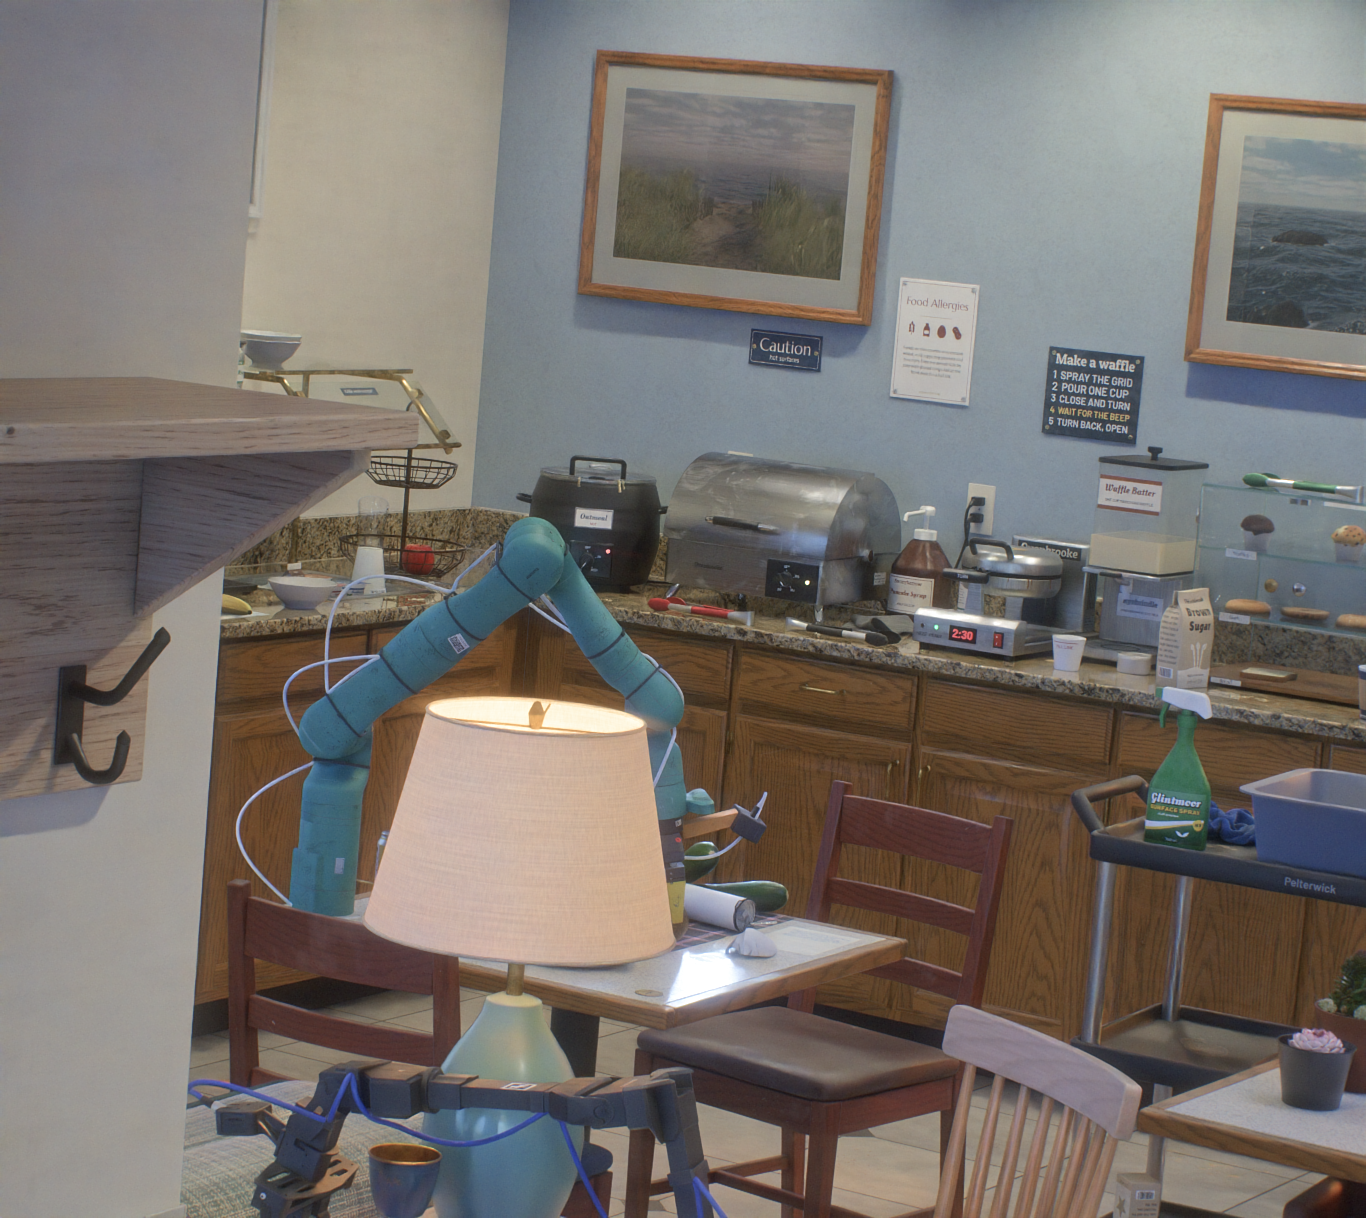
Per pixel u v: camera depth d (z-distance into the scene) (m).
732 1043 6.555
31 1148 2.306
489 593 5.776
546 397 9.713
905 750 8.506
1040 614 8.789
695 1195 3.716
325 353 9.258
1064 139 8.908
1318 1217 6.511
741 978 5.820
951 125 9.061
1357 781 6.682
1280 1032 6.818
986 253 9.032
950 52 9.051
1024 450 9.009
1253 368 8.658
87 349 2.251
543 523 5.803
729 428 9.433
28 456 1.917
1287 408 8.654
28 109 2.182
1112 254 8.860
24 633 2.208
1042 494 8.991
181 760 2.376
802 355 9.307
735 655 8.747
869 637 8.558
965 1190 7.595
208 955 8.157
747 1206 7.352
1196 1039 6.754
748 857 8.746
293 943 5.535
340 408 2.173
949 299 9.086
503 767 3.988
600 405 9.628
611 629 5.849
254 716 8.185
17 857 2.260
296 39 9.003
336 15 9.117
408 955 5.448
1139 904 8.229
